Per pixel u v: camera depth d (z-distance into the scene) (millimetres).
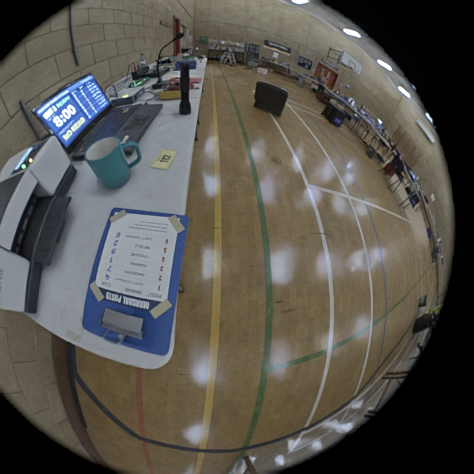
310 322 820
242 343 788
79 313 212
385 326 628
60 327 192
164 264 260
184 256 1024
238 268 998
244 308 887
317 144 1784
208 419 508
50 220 246
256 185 1303
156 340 205
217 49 4764
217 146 1516
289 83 4280
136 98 556
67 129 326
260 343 783
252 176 1349
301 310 865
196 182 1289
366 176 1656
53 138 227
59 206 259
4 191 156
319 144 1795
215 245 1061
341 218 1210
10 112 196
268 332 812
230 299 912
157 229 287
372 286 883
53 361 476
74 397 434
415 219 1487
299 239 1097
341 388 447
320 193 1326
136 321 214
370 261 1003
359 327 726
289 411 468
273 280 964
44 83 307
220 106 2022
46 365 395
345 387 434
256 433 383
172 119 468
